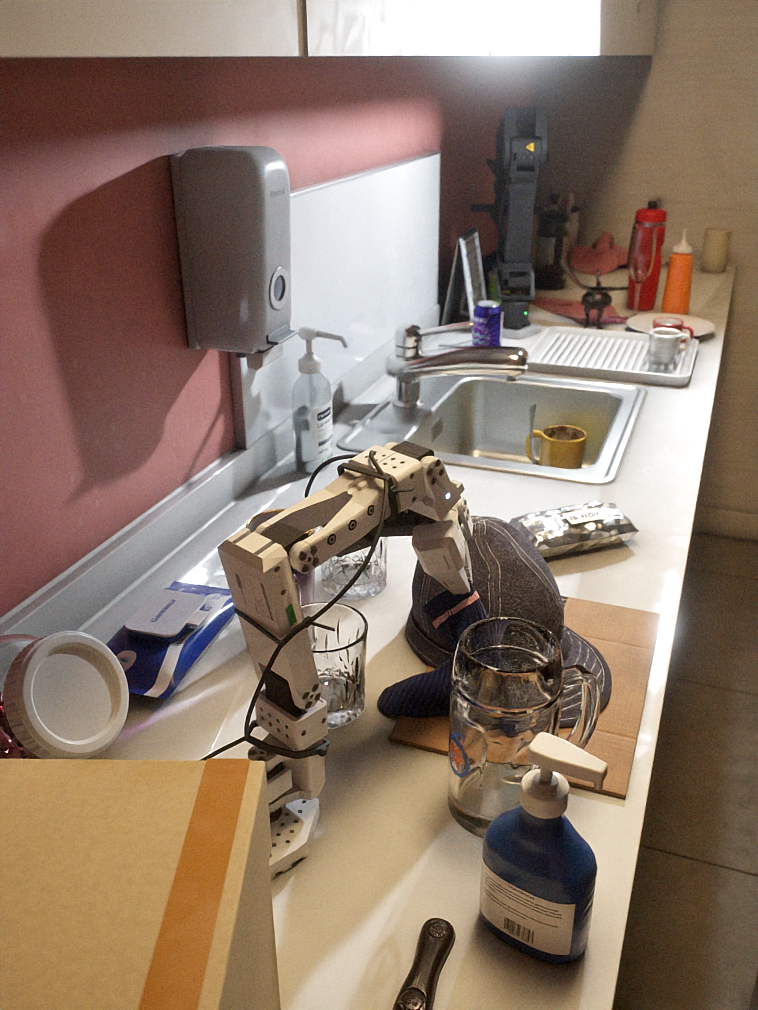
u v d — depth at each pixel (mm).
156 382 1105
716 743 2145
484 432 1824
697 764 2082
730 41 2511
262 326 1114
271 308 1123
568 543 1131
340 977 624
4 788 489
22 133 845
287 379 1402
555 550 1130
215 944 402
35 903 422
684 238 2126
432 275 1996
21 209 858
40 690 712
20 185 852
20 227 860
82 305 958
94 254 964
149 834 459
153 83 1014
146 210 1036
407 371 1589
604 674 904
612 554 1150
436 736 837
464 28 958
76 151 915
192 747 833
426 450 728
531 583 893
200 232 1079
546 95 2730
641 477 1359
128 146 990
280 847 707
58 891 428
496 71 2288
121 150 980
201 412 1212
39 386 916
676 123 2638
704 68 2558
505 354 1548
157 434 1123
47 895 426
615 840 730
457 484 755
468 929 657
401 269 1806
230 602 1009
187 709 882
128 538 1070
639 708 871
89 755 725
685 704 2275
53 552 973
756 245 2691
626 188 2755
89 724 734
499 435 1815
